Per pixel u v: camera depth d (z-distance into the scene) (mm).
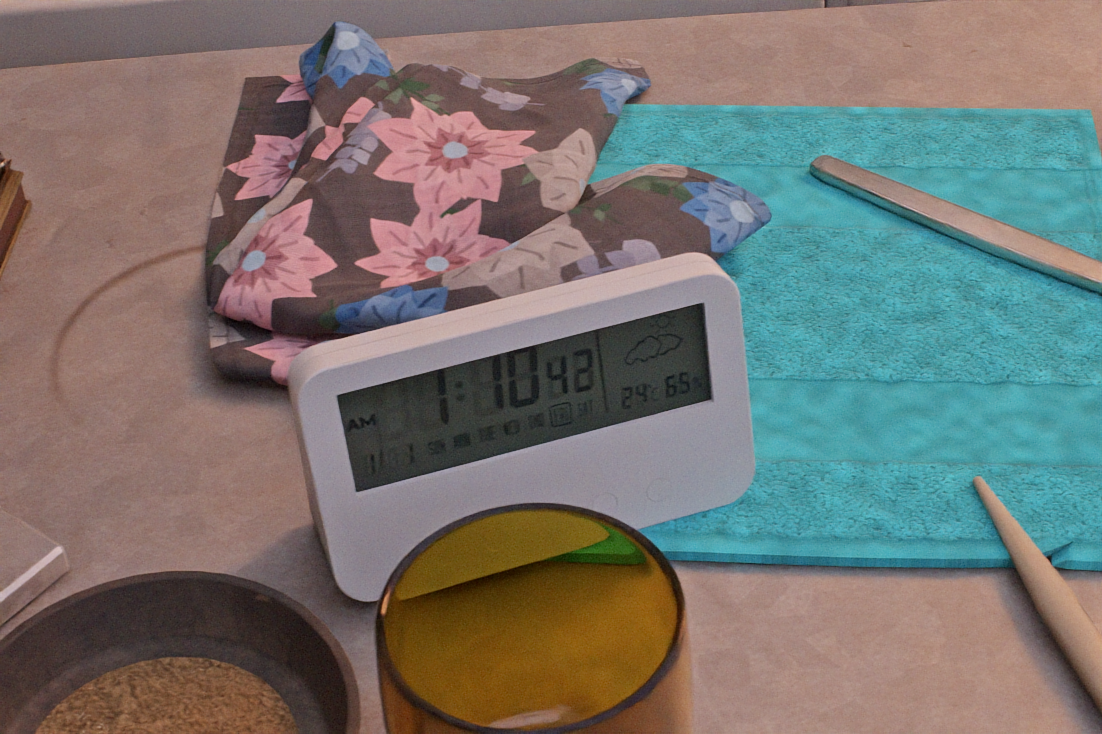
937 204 725
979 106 791
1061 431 639
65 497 646
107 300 724
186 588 587
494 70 828
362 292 679
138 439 666
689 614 594
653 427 601
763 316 691
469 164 730
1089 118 773
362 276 701
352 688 551
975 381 660
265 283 693
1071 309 685
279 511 636
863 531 610
